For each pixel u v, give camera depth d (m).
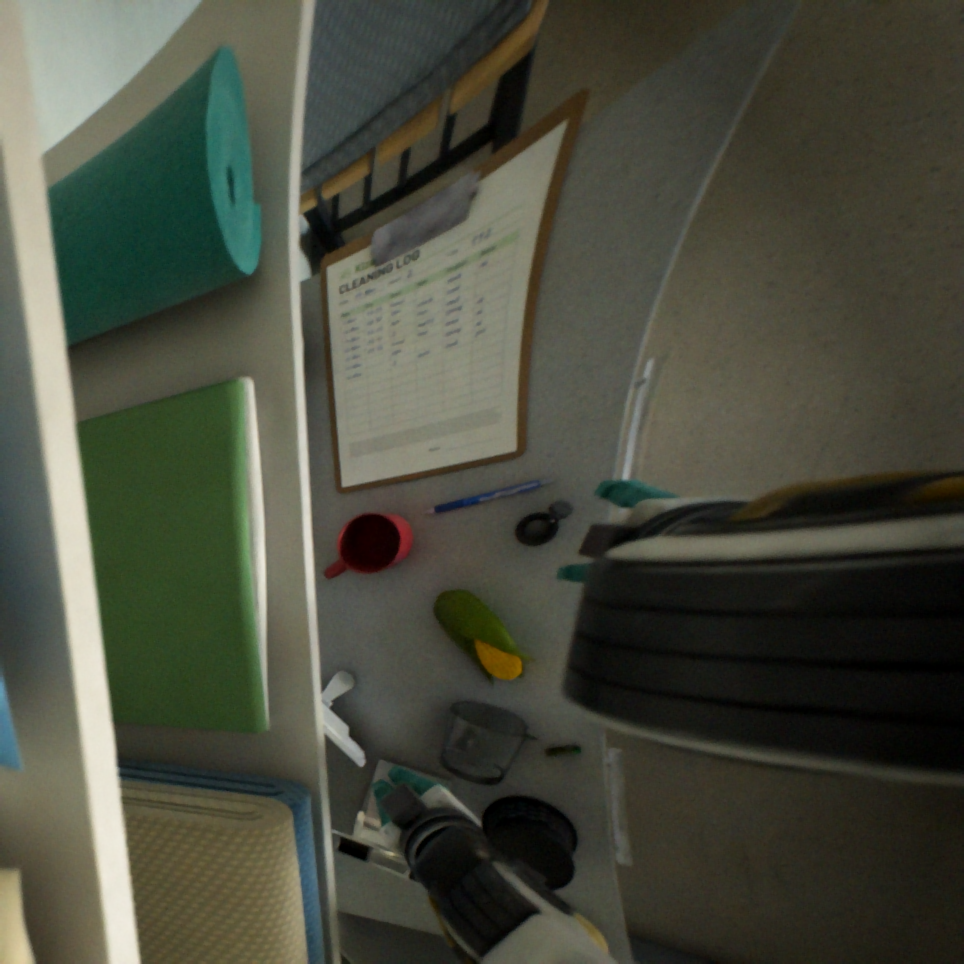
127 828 0.506
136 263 0.455
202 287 0.468
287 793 0.524
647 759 1.491
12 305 0.225
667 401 1.378
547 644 0.799
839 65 1.312
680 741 0.263
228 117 0.425
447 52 1.102
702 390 1.360
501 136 1.364
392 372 0.830
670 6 1.374
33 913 0.285
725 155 1.344
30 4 0.701
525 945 0.401
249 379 0.497
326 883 0.557
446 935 0.489
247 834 0.448
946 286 1.284
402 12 1.138
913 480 0.255
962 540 0.231
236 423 0.484
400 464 0.845
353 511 0.893
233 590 0.509
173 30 0.951
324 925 0.566
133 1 0.863
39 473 0.233
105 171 0.447
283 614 0.529
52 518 0.234
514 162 0.752
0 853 0.290
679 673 0.255
